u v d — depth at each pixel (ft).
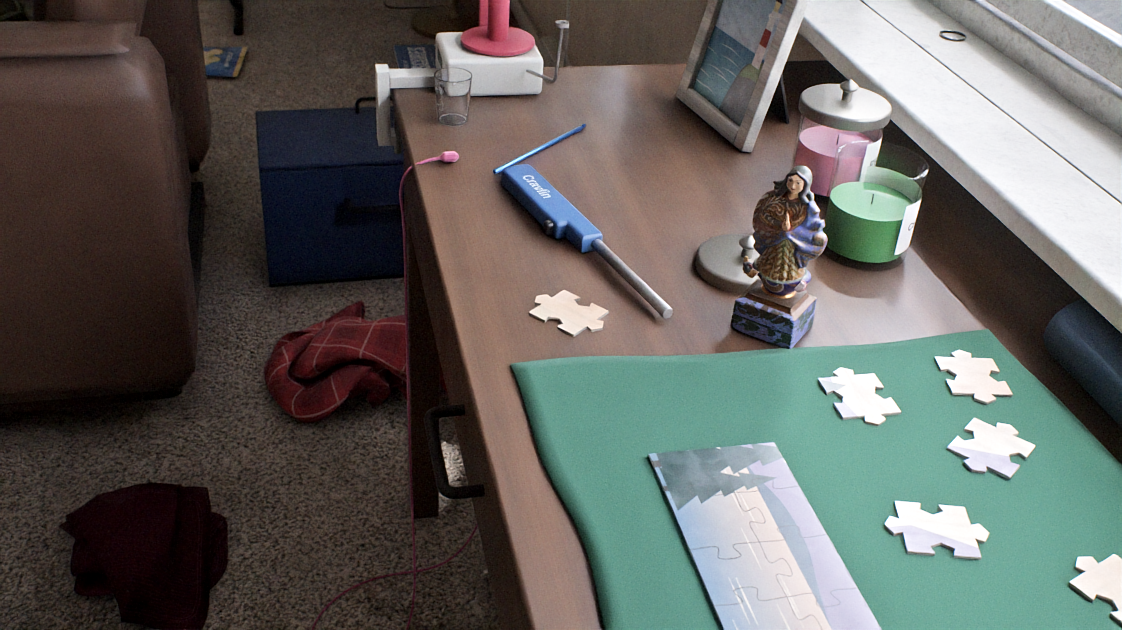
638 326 3.039
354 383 5.932
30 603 4.901
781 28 3.773
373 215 6.931
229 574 5.104
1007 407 2.827
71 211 5.034
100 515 4.979
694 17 6.477
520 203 3.566
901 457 2.648
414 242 4.214
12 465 5.600
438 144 3.878
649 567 2.308
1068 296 3.301
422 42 10.620
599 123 4.100
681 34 6.709
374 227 6.977
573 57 9.280
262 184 6.651
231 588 5.037
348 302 6.962
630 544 2.358
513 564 2.314
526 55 4.201
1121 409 2.717
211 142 8.645
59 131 4.828
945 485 2.576
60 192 4.976
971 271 3.386
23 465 5.604
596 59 8.594
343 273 7.103
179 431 5.883
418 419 5.127
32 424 5.859
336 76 9.835
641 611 2.211
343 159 6.731
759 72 3.908
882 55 4.079
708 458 2.588
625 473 2.539
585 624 2.186
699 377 2.853
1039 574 2.363
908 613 2.253
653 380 2.831
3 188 4.911
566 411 2.709
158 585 4.852
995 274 3.380
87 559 4.914
